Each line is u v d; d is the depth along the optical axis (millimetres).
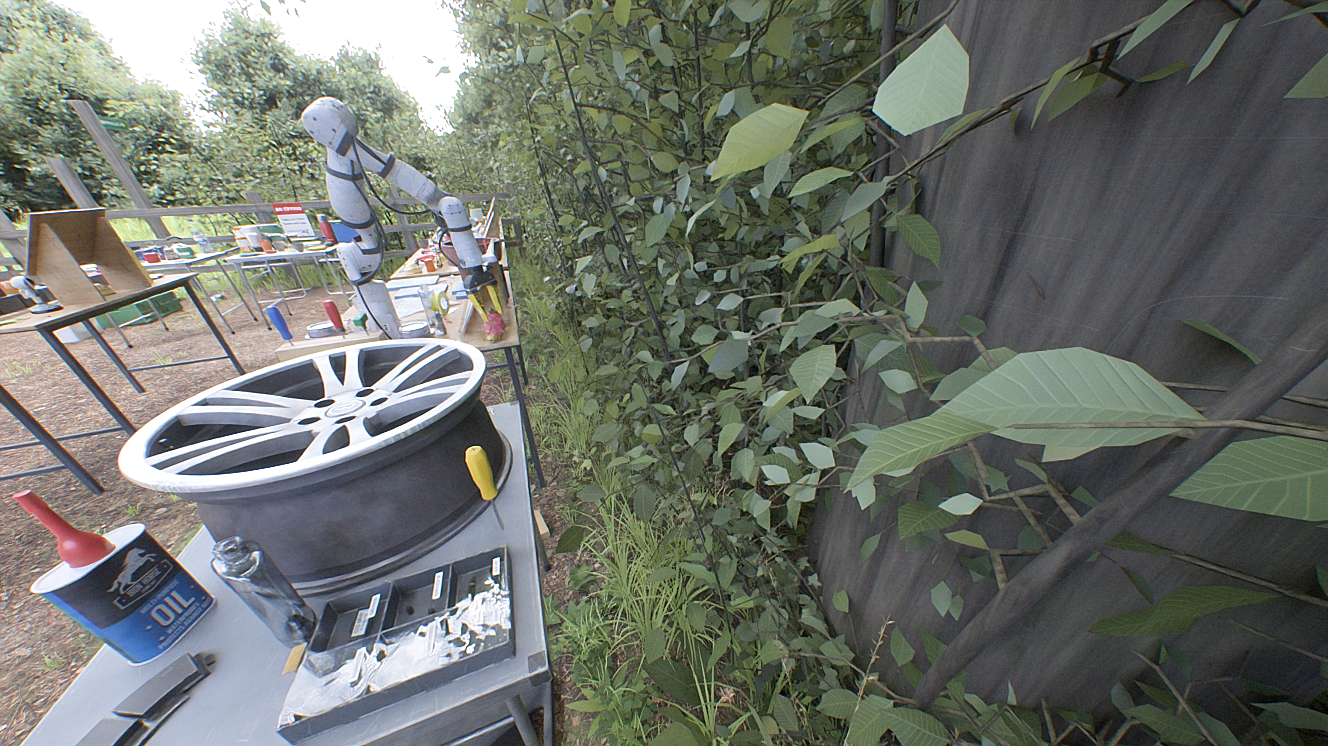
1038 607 514
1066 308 411
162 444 619
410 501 664
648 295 1241
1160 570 437
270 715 489
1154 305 360
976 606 587
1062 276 406
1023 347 451
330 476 570
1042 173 394
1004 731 567
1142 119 333
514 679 517
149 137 14601
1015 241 428
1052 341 428
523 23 961
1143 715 460
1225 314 329
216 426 728
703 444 1072
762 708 977
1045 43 365
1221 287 327
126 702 489
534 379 2820
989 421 258
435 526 706
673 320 1358
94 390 1975
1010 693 534
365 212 1199
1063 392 229
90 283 2040
